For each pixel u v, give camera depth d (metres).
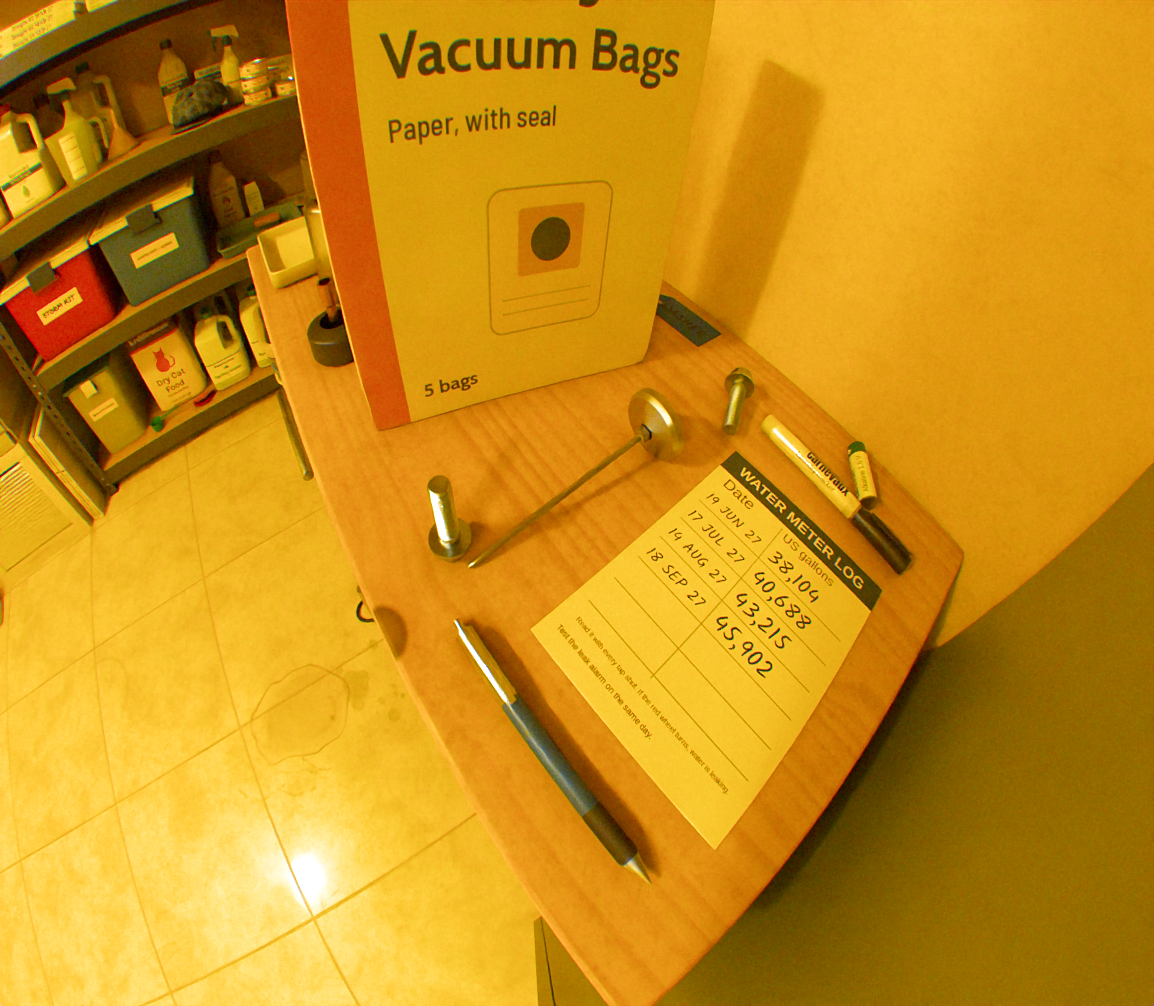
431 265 0.227
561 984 0.328
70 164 0.650
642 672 0.217
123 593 1.052
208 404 1.381
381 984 0.662
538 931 0.611
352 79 0.146
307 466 0.408
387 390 0.271
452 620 0.225
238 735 0.911
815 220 0.284
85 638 0.946
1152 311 0.120
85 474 1.130
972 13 0.132
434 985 0.679
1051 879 0.072
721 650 0.226
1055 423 0.193
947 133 0.182
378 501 0.261
